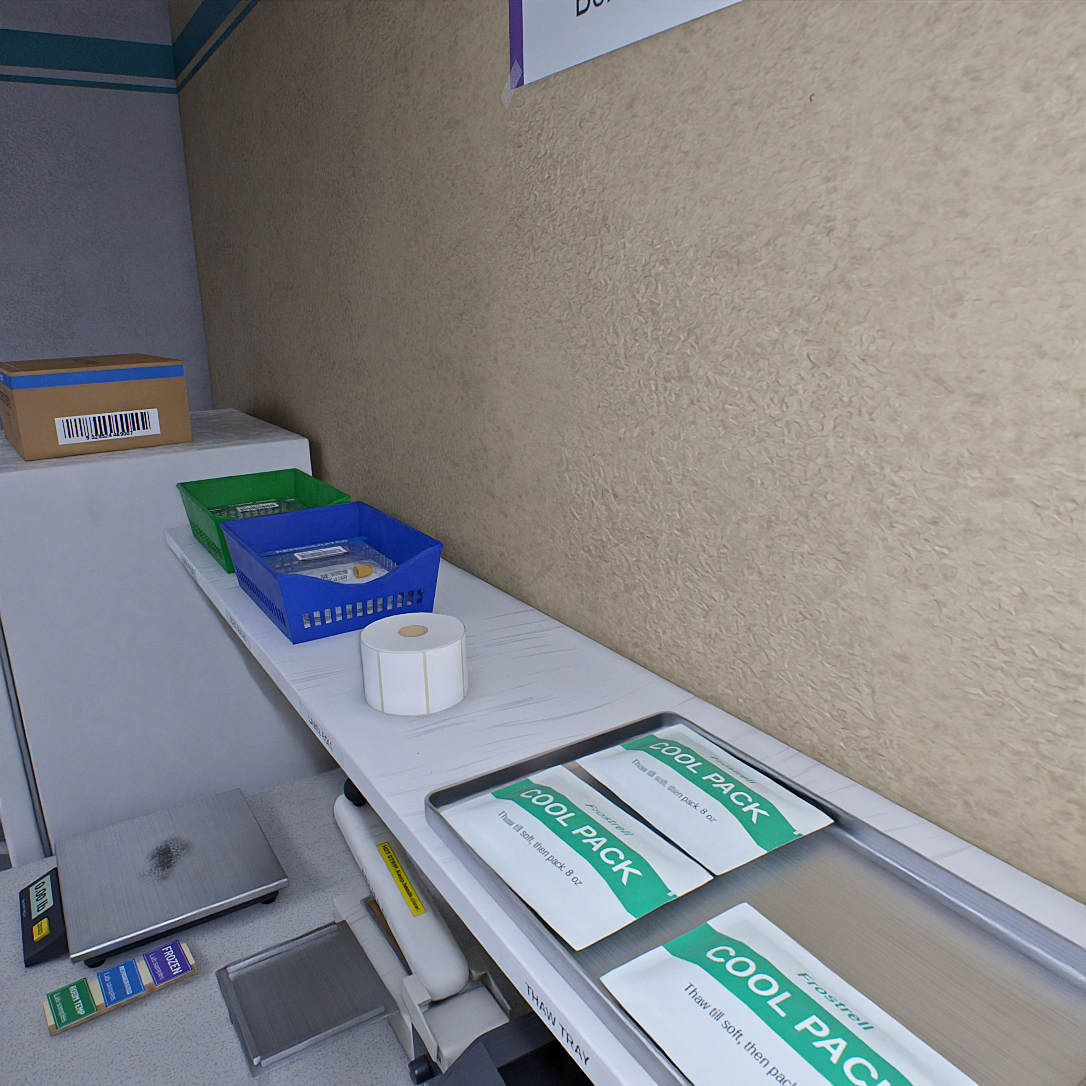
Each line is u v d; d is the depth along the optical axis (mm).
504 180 914
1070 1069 388
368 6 1125
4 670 1403
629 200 748
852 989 425
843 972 451
